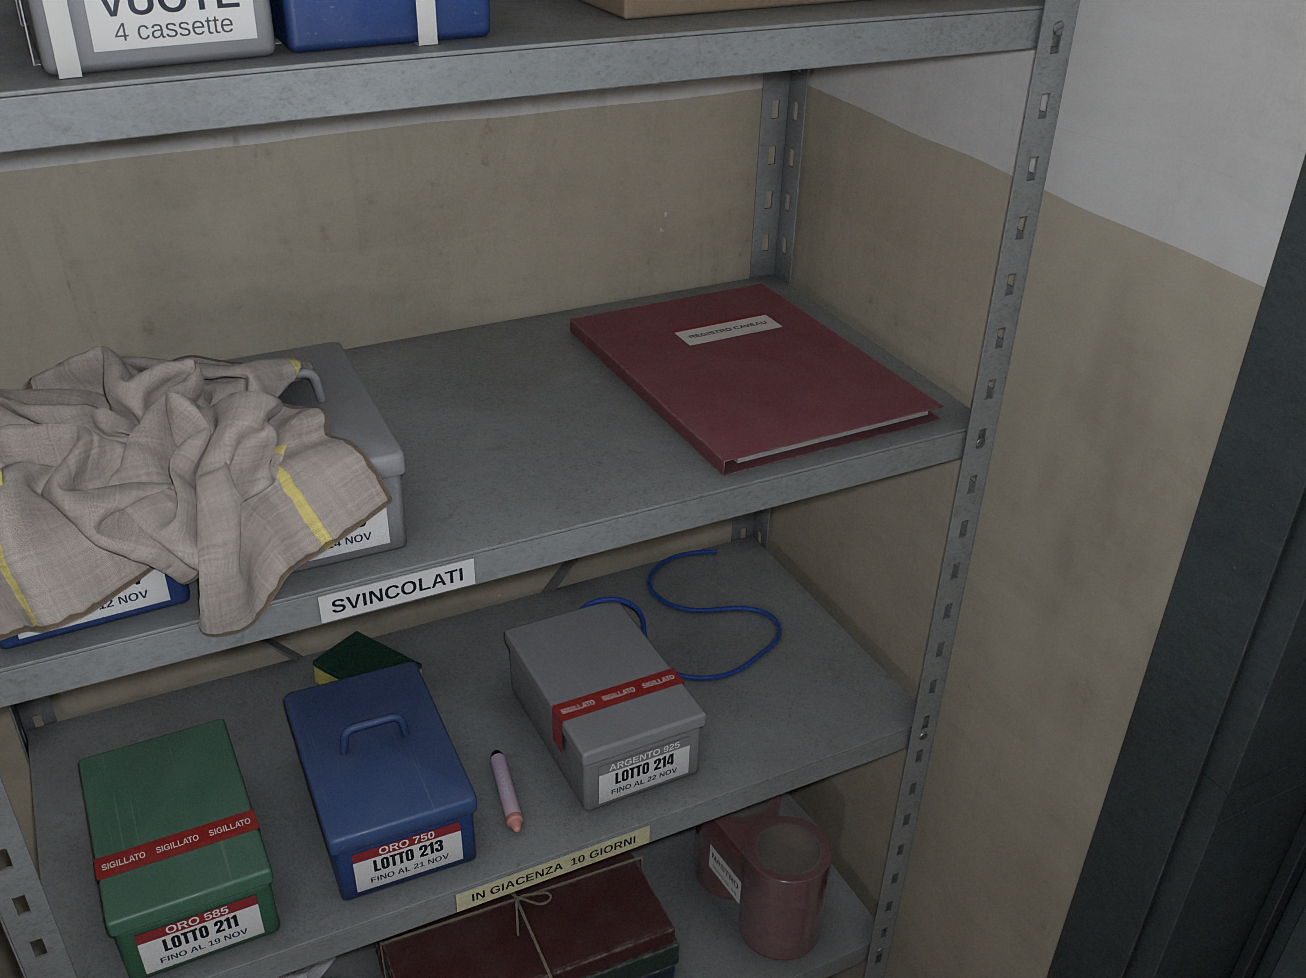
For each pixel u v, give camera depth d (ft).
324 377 3.230
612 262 4.386
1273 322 2.826
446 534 3.115
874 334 4.341
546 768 4.094
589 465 3.421
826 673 4.541
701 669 4.544
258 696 4.357
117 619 2.773
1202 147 2.921
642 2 2.697
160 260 3.668
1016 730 4.103
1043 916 4.192
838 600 4.989
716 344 4.001
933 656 4.135
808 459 3.478
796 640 4.702
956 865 4.624
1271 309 2.823
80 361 2.946
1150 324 3.192
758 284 4.441
